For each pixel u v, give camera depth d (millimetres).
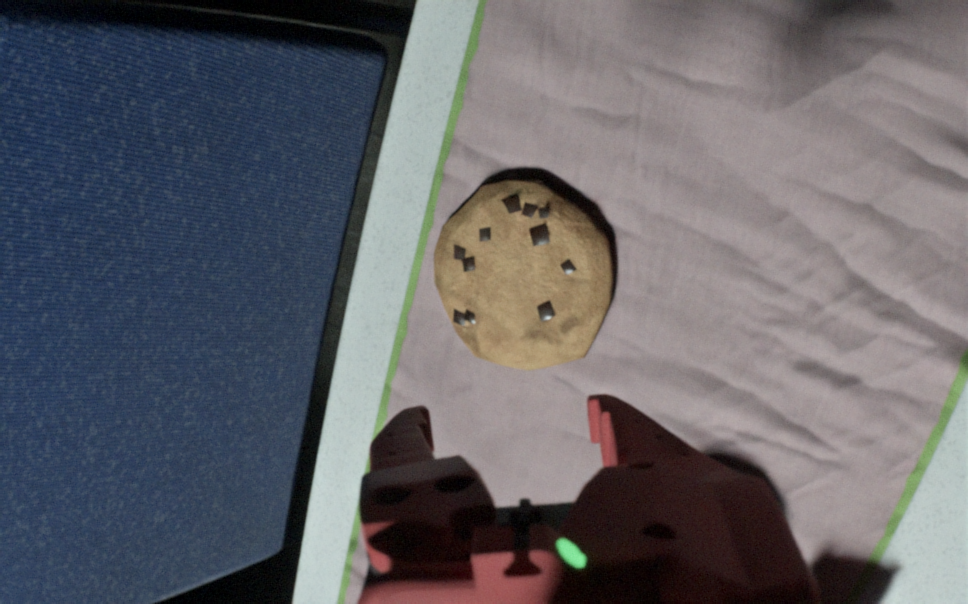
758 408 288
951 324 252
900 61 244
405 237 340
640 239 296
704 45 272
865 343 267
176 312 480
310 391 615
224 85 440
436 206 329
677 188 287
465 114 317
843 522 280
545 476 331
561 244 298
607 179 297
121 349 456
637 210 295
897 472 269
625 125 290
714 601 103
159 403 496
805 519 287
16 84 338
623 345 306
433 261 335
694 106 278
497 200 306
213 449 552
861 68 250
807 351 277
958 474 259
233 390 546
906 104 246
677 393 301
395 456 170
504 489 341
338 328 1293
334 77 504
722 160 278
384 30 559
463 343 336
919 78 242
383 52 532
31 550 447
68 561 476
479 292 315
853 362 270
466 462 137
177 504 542
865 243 261
